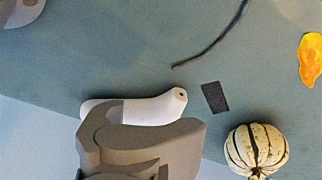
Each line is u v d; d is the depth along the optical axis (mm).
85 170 202
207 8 268
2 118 550
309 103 402
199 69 338
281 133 436
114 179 181
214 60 325
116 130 224
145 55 317
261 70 341
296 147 517
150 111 356
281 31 292
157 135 223
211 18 277
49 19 274
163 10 269
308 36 294
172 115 354
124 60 322
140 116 357
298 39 302
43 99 380
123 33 291
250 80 356
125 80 350
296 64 334
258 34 295
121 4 263
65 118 633
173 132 231
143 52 313
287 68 339
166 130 233
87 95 374
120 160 201
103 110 258
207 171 824
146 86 361
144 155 205
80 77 344
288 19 280
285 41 303
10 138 539
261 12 272
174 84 359
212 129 457
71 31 286
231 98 388
